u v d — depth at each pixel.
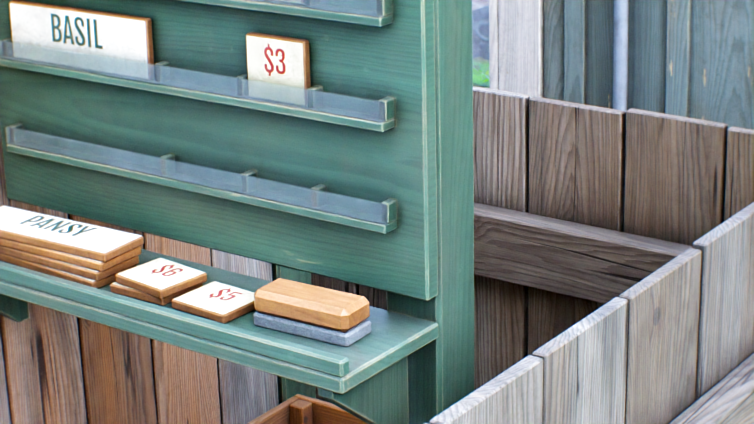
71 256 1.625
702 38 2.899
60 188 1.741
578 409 1.476
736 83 2.886
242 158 1.580
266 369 1.461
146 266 1.618
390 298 1.547
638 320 1.544
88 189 1.716
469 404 1.325
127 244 1.627
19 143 1.743
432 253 1.492
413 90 1.444
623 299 1.519
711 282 1.665
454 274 1.528
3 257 1.687
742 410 1.686
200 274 1.596
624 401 1.550
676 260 1.609
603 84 3.042
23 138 1.751
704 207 2.073
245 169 1.582
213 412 2.170
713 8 2.871
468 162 1.514
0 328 1.845
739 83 2.882
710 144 2.044
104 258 1.603
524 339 2.292
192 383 2.126
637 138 2.102
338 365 1.410
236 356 1.478
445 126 1.474
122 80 1.617
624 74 2.978
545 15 3.072
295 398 2.195
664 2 2.923
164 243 2.038
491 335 2.319
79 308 1.583
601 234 2.141
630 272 2.113
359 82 1.475
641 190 2.119
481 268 2.247
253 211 1.591
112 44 1.622
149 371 2.055
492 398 1.347
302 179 1.544
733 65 2.879
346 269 1.544
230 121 1.576
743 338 1.761
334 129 1.506
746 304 1.751
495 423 1.358
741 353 1.764
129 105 1.648
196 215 1.636
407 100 1.451
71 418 1.956
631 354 1.545
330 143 1.514
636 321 1.541
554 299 2.243
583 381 1.474
